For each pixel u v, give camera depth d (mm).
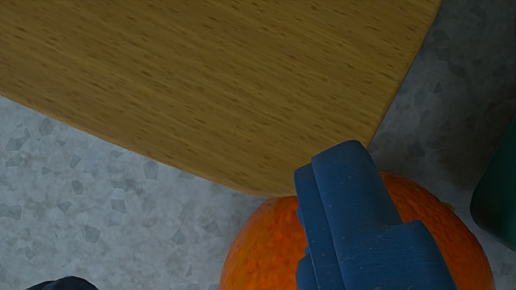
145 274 242
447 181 239
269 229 184
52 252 242
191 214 240
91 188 240
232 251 195
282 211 186
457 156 238
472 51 235
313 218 91
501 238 198
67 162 239
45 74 174
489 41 235
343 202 90
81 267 242
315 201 93
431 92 236
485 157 238
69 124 176
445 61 235
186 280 242
